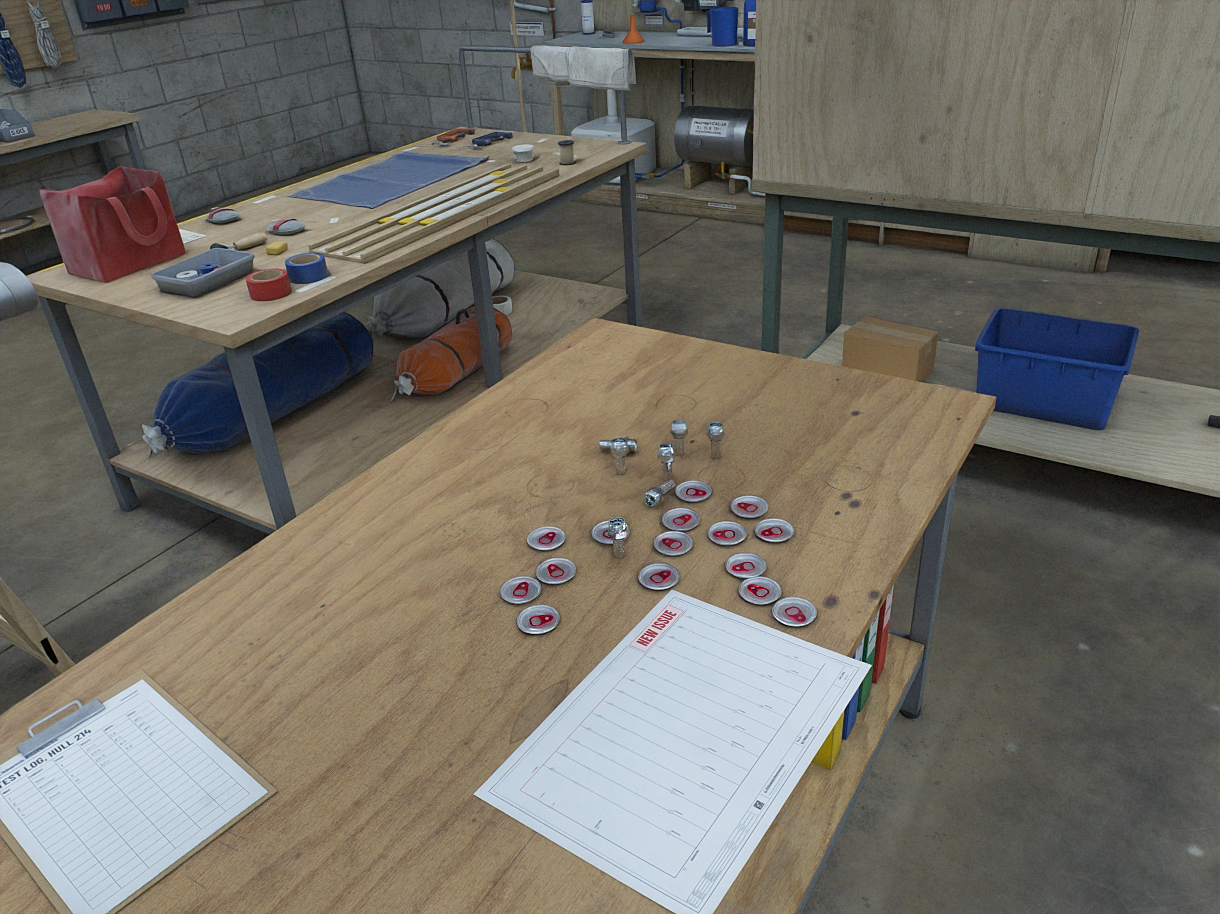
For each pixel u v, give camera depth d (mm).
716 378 1913
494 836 1021
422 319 3605
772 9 2509
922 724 2149
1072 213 2351
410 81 6728
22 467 3391
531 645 1273
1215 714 2125
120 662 1291
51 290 2618
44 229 5368
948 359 3256
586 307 3838
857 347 3156
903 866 1848
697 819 1023
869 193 2598
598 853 994
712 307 4275
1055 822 1913
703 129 5240
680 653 1242
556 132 5683
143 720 1191
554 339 3587
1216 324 3828
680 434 1635
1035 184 2366
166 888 990
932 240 4719
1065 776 2006
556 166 3413
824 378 1886
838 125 2559
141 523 3037
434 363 3168
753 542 1440
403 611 1349
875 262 4638
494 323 3167
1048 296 4164
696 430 1739
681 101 5578
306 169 6796
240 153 6313
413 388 3171
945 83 2368
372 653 1278
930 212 2580
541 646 1271
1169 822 1898
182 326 2346
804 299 4293
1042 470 3000
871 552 1403
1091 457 2682
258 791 1085
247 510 2699
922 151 2474
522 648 1269
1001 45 2264
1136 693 2191
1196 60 2077
